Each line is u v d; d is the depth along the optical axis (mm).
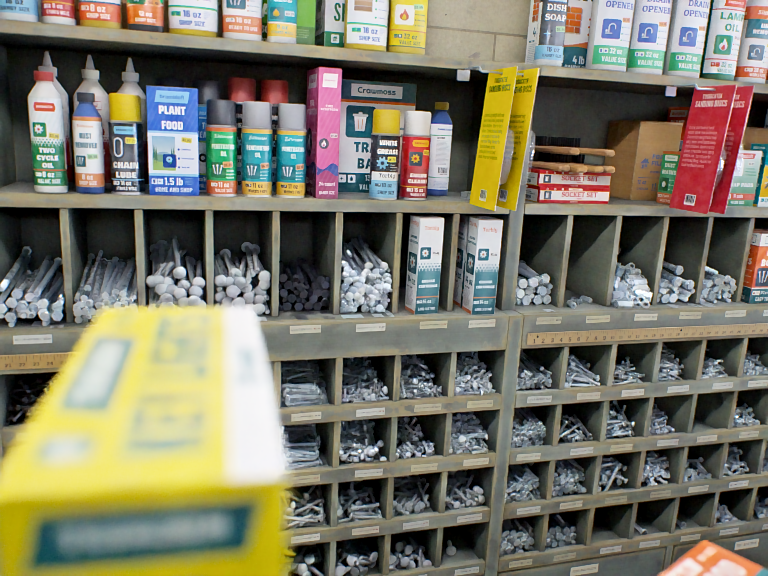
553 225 1750
